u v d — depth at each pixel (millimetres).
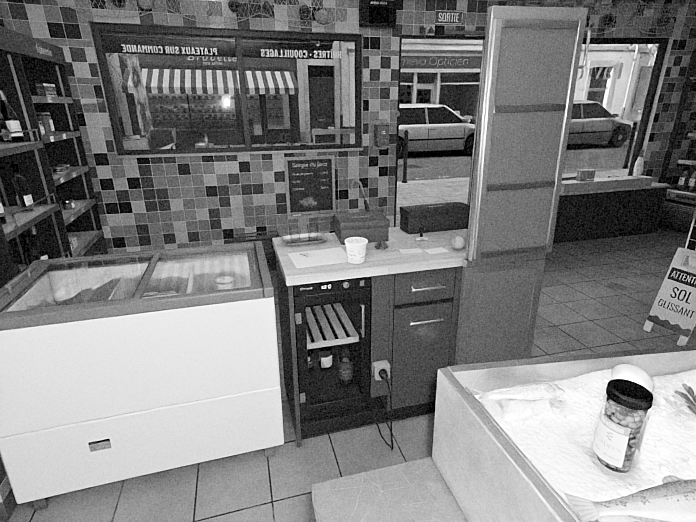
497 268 1896
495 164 1702
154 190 3922
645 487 585
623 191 4857
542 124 1704
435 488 741
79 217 3745
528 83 1638
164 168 3885
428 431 2103
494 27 1535
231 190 4098
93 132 3656
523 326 2051
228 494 1785
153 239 4059
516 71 1611
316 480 1841
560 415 710
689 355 874
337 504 713
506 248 1833
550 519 492
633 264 4207
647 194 4959
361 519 688
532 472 537
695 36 4884
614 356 824
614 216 4941
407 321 1948
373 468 1897
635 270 4061
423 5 4017
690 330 2778
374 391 2028
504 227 1799
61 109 3463
